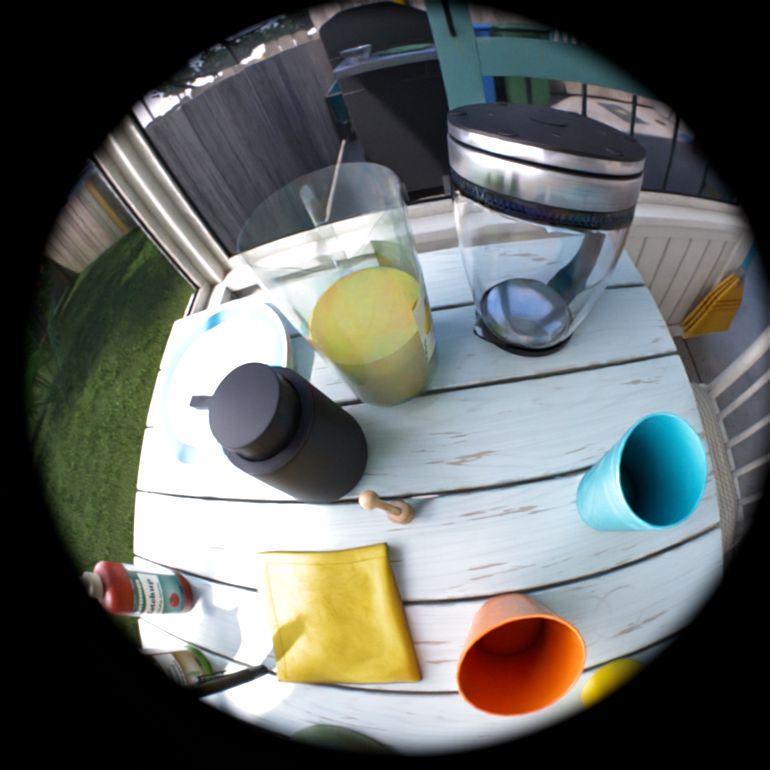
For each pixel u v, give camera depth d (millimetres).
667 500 179
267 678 223
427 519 282
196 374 399
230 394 215
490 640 215
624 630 185
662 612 179
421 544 273
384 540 281
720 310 747
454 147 185
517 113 184
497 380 330
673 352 295
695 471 153
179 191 505
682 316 912
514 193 171
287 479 228
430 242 682
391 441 323
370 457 320
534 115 178
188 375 403
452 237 640
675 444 177
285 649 236
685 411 260
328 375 373
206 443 335
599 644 186
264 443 202
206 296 695
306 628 246
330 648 233
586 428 285
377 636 234
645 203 560
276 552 291
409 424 327
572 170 143
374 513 294
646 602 191
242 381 218
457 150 183
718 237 563
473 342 352
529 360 329
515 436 299
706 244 604
